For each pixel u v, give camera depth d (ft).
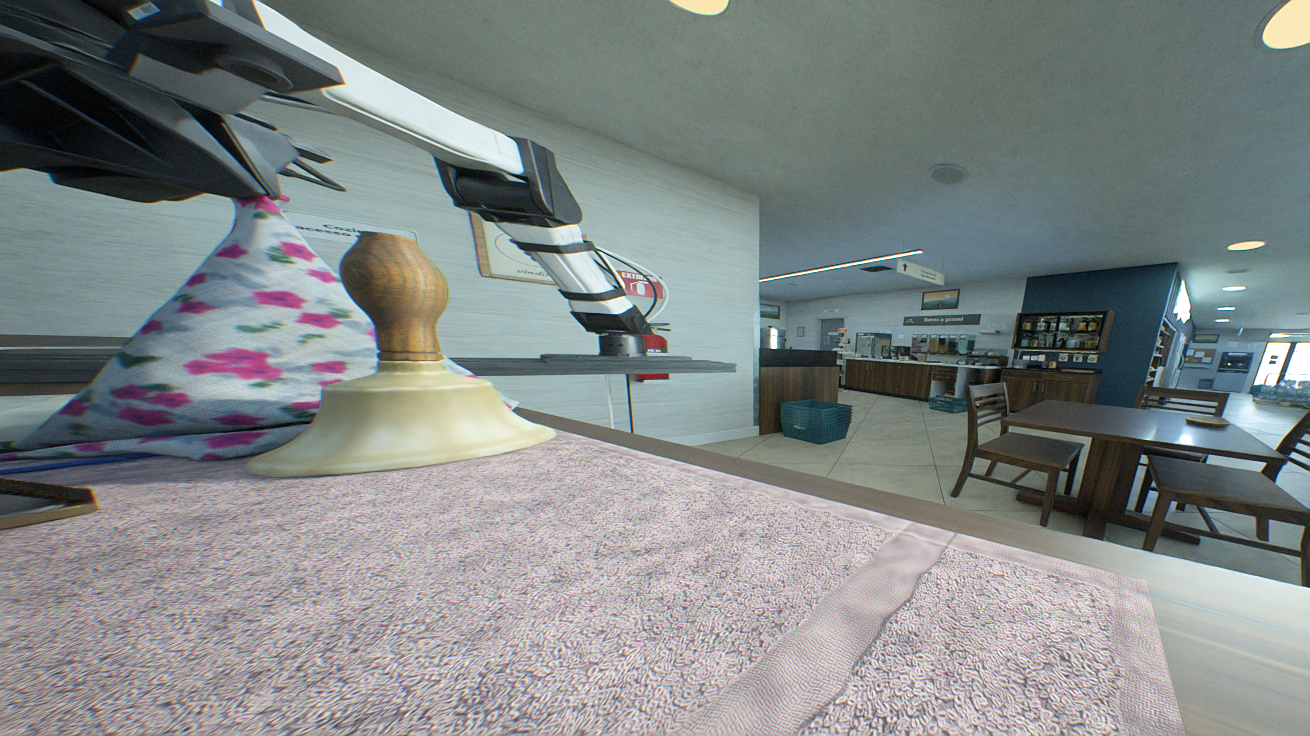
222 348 0.500
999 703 0.187
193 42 0.510
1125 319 12.072
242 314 0.512
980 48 3.638
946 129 4.981
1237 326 28.411
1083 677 0.205
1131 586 0.289
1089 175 6.058
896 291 18.394
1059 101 4.340
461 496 0.396
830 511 0.399
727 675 0.196
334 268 4.122
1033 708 0.186
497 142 1.192
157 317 0.483
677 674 0.196
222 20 0.494
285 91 0.593
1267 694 0.207
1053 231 8.824
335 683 0.183
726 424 8.062
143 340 0.470
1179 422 4.536
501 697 0.179
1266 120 4.515
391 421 0.478
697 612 0.241
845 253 11.716
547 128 5.079
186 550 0.283
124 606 0.225
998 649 0.222
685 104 4.696
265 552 0.284
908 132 5.087
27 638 0.200
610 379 6.288
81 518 0.321
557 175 1.372
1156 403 17.965
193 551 0.282
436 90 4.349
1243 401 22.220
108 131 0.495
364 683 0.183
